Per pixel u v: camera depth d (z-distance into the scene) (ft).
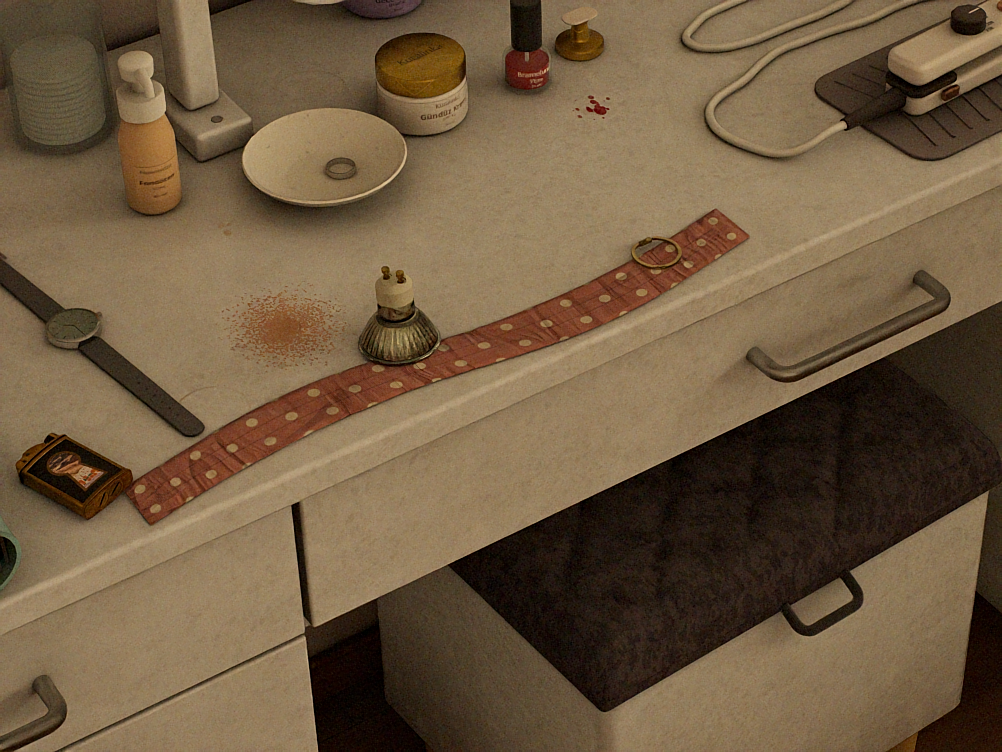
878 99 5.488
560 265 5.175
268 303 5.104
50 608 4.531
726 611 5.989
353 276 5.166
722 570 6.001
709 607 5.950
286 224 5.312
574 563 6.031
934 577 6.518
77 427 4.822
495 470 5.119
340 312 5.075
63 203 5.394
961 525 6.462
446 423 4.867
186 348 4.999
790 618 6.098
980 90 5.612
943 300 5.491
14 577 4.508
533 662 6.110
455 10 5.956
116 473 4.650
